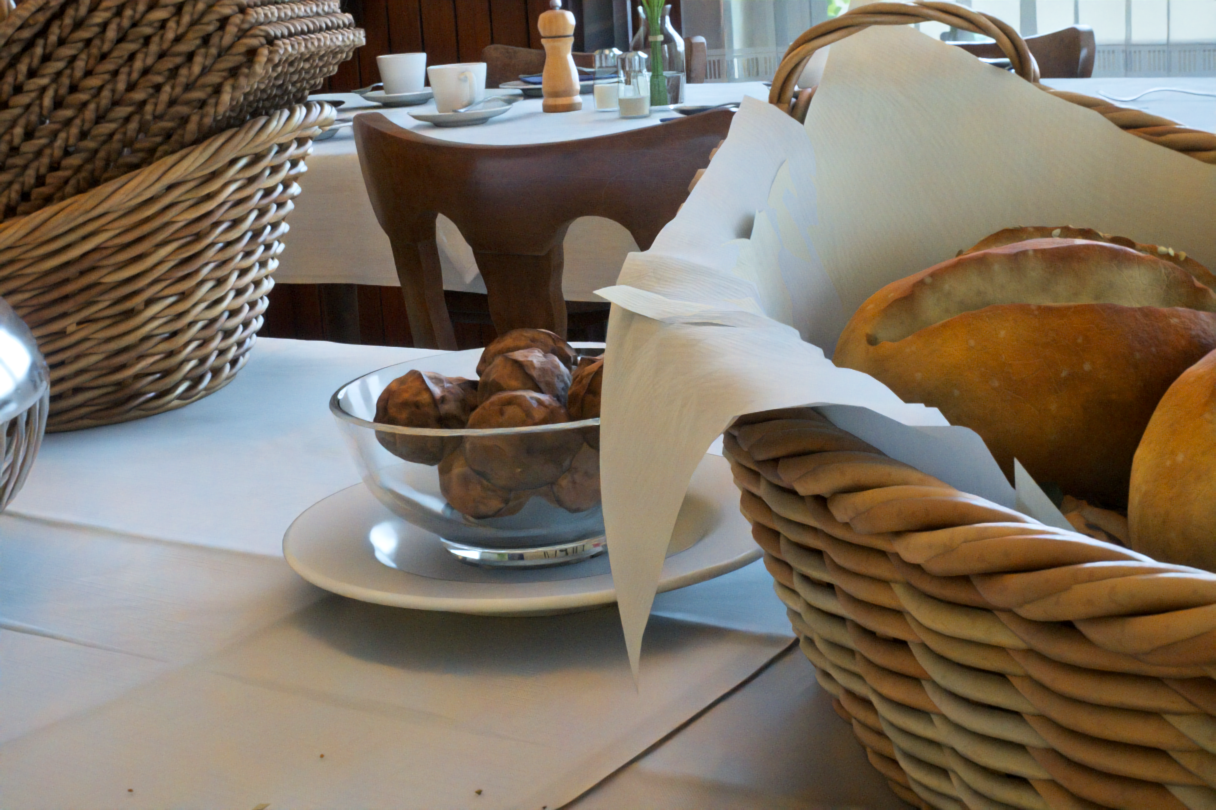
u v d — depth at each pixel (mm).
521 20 3905
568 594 527
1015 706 311
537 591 534
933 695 343
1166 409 388
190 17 801
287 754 476
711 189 526
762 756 458
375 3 4111
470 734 482
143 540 672
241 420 850
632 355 418
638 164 1541
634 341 420
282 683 526
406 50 4093
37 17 814
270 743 484
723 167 542
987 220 592
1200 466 369
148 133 821
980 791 337
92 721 504
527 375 588
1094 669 281
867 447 350
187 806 449
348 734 486
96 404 846
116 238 810
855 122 594
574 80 2515
